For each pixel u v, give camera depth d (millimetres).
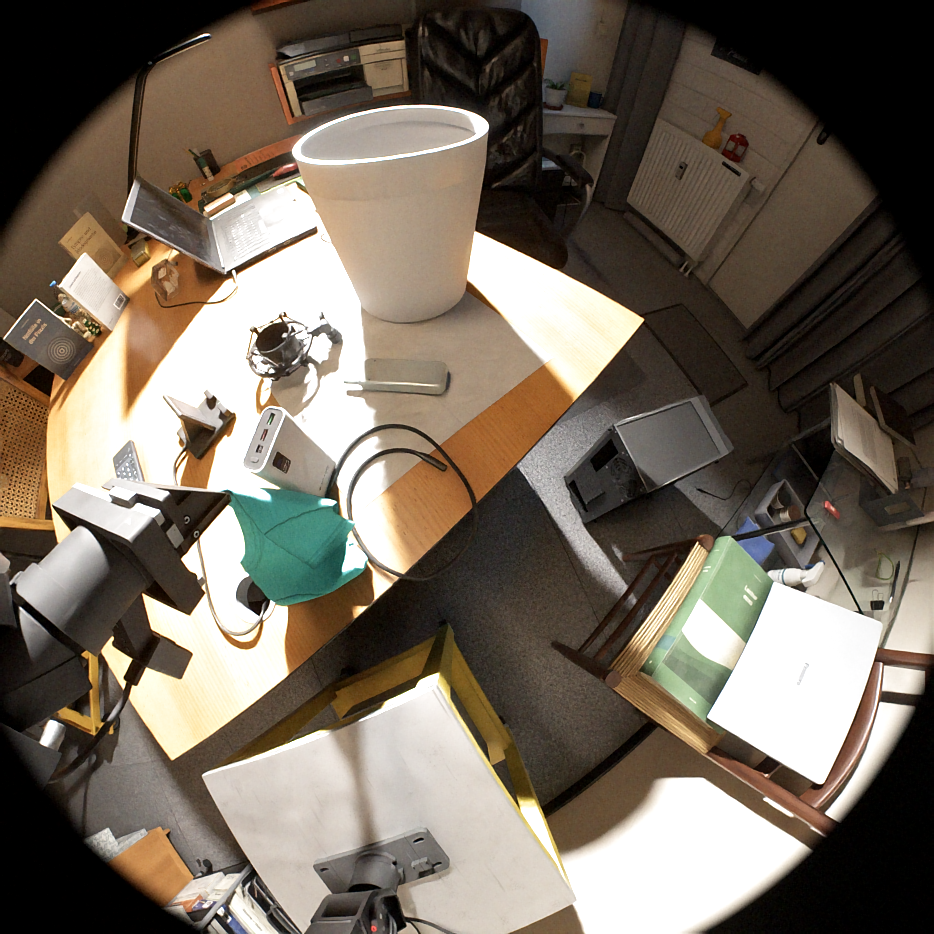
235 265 584
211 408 465
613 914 354
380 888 230
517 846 290
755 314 1370
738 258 1299
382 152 382
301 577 375
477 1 597
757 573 594
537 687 978
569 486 1166
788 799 294
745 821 372
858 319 756
